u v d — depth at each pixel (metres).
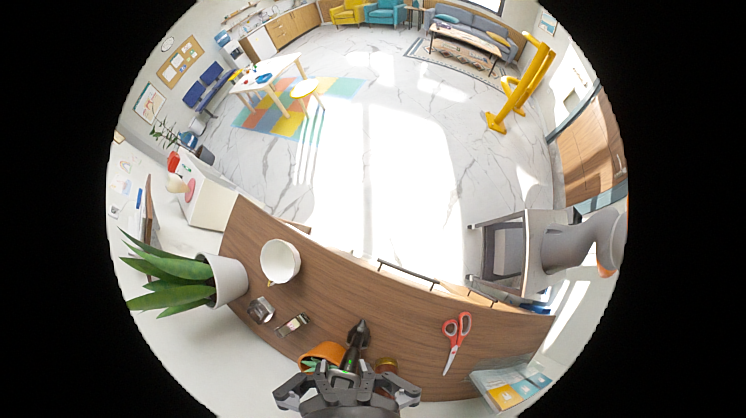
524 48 0.990
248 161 1.345
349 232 1.069
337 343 0.278
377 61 1.551
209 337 0.163
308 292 0.323
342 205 1.121
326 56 1.733
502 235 0.673
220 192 0.738
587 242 0.145
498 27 0.922
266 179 1.255
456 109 1.244
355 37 1.885
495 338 0.229
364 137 1.243
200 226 0.627
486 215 0.988
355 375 0.116
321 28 2.358
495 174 1.053
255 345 0.259
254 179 1.275
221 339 0.191
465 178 1.075
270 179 1.249
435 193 1.073
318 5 1.768
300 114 1.400
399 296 0.303
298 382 0.077
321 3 1.703
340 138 1.266
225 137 1.546
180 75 0.703
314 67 1.665
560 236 0.299
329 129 1.301
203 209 0.634
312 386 0.086
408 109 1.281
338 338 0.287
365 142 1.230
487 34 1.220
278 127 1.395
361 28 2.047
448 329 0.266
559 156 0.821
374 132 1.247
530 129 1.121
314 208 1.137
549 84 0.734
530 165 1.027
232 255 0.364
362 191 1.131
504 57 1.277
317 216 1.120
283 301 0.321
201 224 0.634
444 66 1.446
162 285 0.104
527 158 1.047
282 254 0.344
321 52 1.806
